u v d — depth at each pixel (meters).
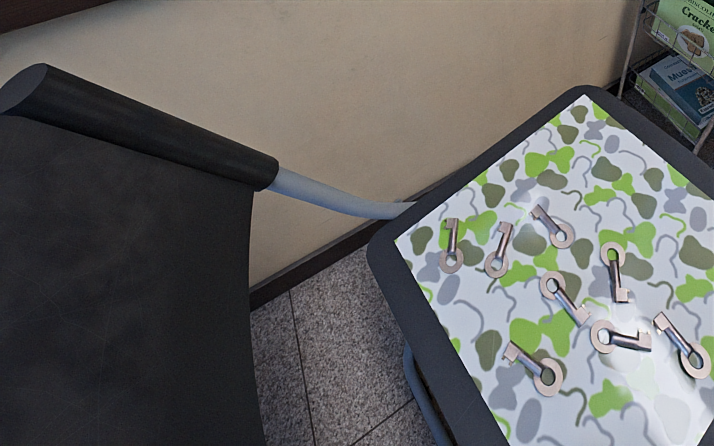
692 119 0.892
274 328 0.768
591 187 0.480
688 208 0.459
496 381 0.355
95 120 0.210
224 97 0.492
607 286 0.405
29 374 0.146
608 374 0.356
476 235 0.445
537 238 0.440
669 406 0.340
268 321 0.777
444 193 0.483
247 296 0.249
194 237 0.238
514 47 0.753
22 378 0.144
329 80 0.563
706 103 0.886
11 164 0.177
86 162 0.205
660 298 0.396
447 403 0.347
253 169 0.295
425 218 0.460
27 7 0.330
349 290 0.811
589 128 0.540
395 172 0.787
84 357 0.163
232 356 0.218
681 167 0.498
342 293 0.807
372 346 0.743
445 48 0.652
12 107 0.184
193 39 0.431
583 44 0.884
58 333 0.160
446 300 0.401
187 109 0.475
